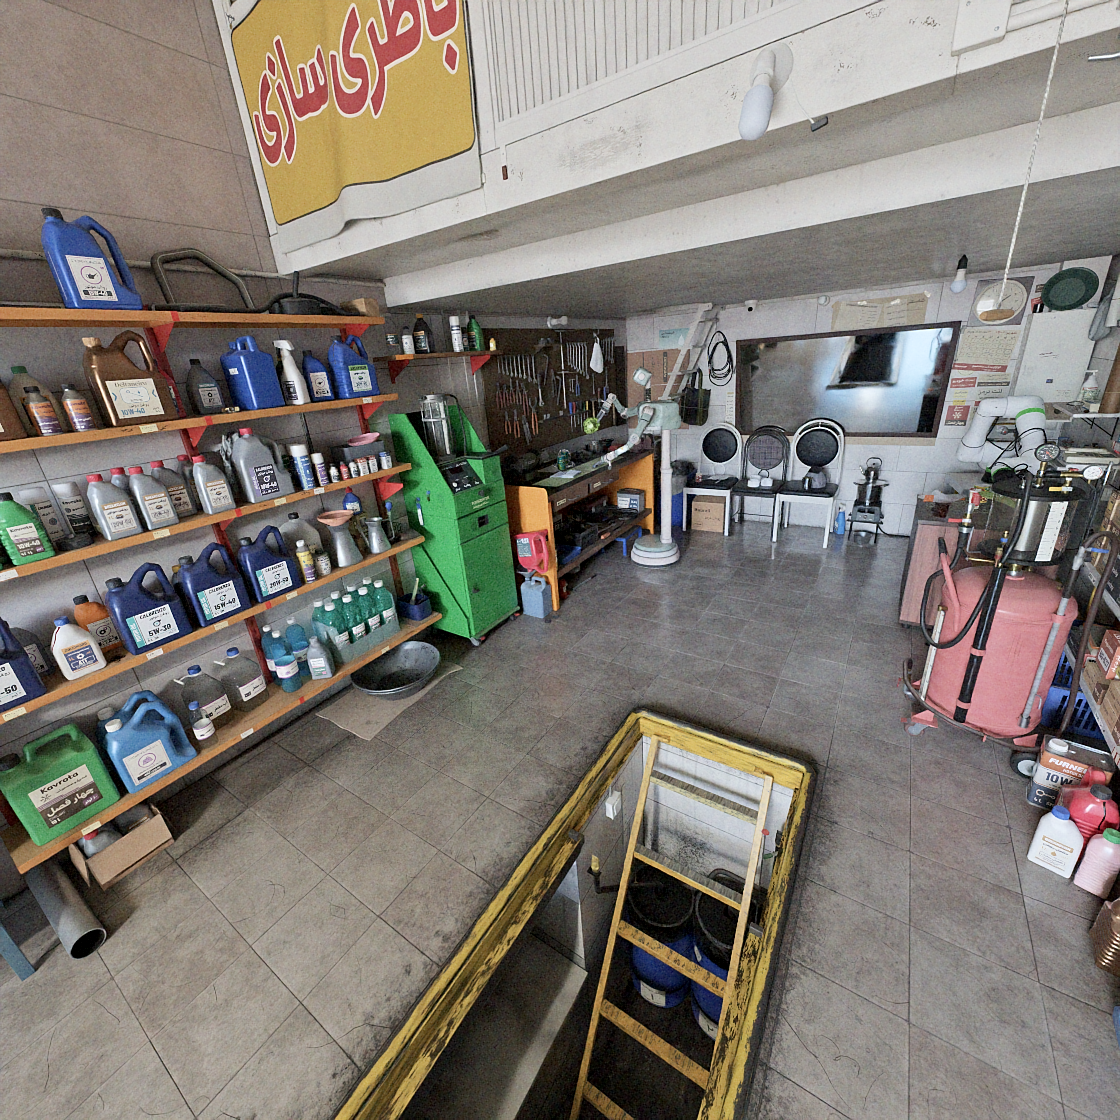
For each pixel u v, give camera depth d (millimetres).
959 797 1940
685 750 2402
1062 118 1292
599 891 2230
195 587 1986
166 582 1936
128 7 1776
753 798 2276
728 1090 1204
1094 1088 1182
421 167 1690
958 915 1552
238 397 2134
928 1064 1243
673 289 3095
